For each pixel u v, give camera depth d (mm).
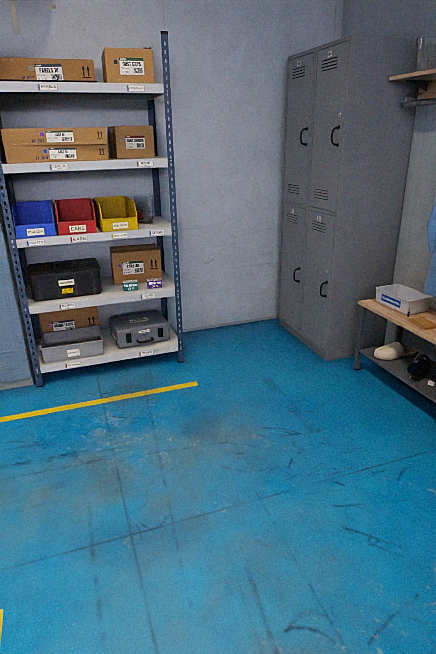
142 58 2251
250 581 1464
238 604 1392
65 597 1422
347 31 2901
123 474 1947
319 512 1730
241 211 3181
